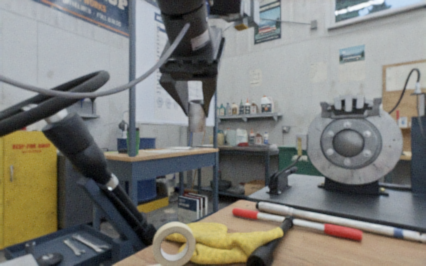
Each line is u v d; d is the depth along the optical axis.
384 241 0.519
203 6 0.260
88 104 3.171
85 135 0.635
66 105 0.479
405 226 0.618
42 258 0.757
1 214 2.084
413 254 0.464
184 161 1.699
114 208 0.727
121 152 1.533
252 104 3.611
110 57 3.447
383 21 2.753
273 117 3.549
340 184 0.967
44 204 2.354
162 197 3.392
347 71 2.972
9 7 2.489
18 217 2.183
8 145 2.124
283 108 3.459
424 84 2.535
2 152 2.090
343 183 0.961
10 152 2.135
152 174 1.450
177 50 0.293
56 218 2.444
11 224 2.141
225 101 4.055
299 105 3.323
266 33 3.611
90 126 3.198
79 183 0.666
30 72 2.636
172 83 0.310
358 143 0.847
